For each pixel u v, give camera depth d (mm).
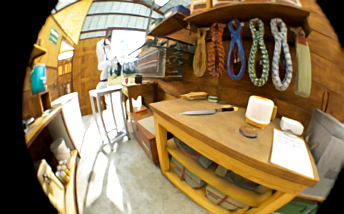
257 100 370
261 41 369
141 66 1154
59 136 378
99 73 1943
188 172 637
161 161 800
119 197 465
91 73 1727
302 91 241
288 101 426
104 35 1677
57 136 344
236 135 339
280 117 490
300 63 215
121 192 530
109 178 622
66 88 1165
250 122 411
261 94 592
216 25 564
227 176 425
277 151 210
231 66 608
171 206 532
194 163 610
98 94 797
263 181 193
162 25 906
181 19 779
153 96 1702
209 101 819
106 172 676
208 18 553
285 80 348
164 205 532
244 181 350
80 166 514
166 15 774
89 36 1266
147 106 2201
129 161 968
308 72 183
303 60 191
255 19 323
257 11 274
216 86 877
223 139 317
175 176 796
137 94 1477
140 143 1256
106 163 798
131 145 1268
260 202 232
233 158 269
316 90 202
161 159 784
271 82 512
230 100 801
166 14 771
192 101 783
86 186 344
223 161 318
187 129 408
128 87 1313
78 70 1327
